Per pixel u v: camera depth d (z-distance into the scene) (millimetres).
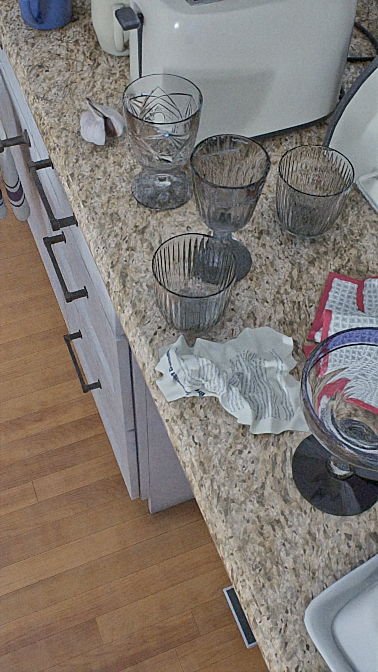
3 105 1571
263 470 650
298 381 695
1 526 1536
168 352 694
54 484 1596
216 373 670
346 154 867
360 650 532
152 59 805
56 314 1873
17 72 999
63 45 1028
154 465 1352
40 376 1760
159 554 1512
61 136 911
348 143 857
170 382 685
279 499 634
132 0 817
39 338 1827
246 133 889
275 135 912
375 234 828
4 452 1638
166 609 1447
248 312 755
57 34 1043
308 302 766
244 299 765
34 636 1409
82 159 887
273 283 780
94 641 1407
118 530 1540
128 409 1143
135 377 1058
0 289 1916
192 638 1416
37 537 1525
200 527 1549
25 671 1372
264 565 599
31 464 1623
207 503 635
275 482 643
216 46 772
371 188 836
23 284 1928
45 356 1795
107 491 1591
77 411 1706
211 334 737
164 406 692
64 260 1349
